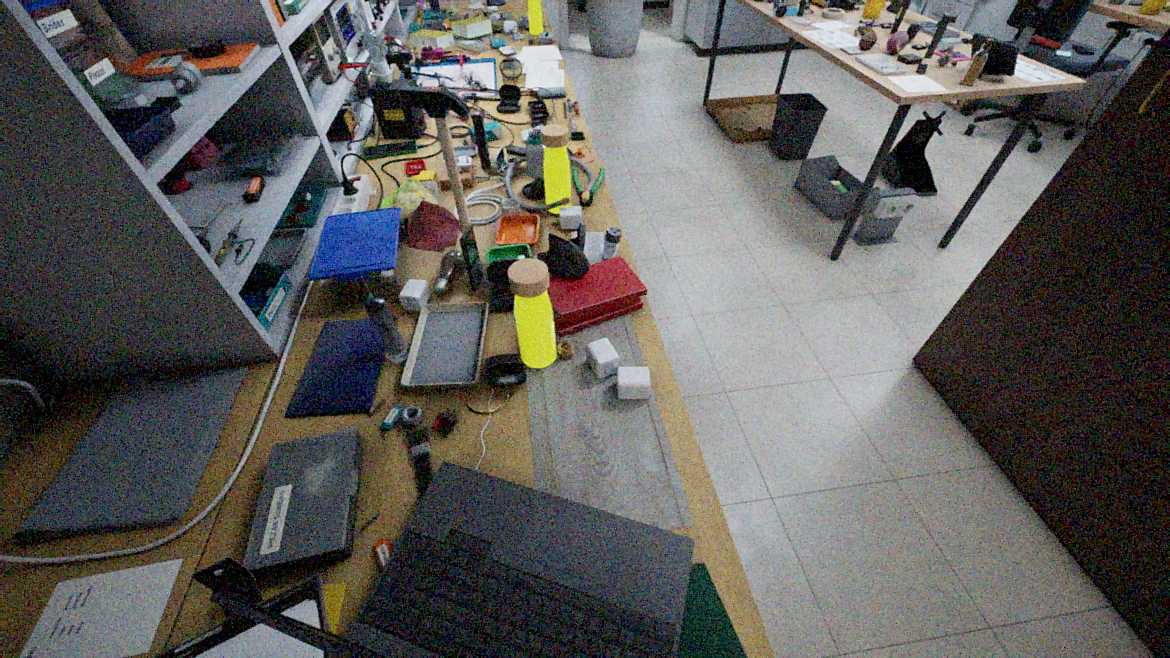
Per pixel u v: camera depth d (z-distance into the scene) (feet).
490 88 5.560
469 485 2.101
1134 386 3.599
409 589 1.824
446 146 2.918
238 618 1.804
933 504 4.547
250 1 3.044
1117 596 3.876
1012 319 4.471
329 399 2.501
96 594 1.916
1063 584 4.043
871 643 3.785
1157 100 3.280
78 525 2.086
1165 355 3.397
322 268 2.913
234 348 2.672
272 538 1.946
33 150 1.801
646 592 1.790
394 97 4.502
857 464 4.852
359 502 2.159
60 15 2.232
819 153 9.524
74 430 2.468
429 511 2.027
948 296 6.545
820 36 6.827
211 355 2.687
